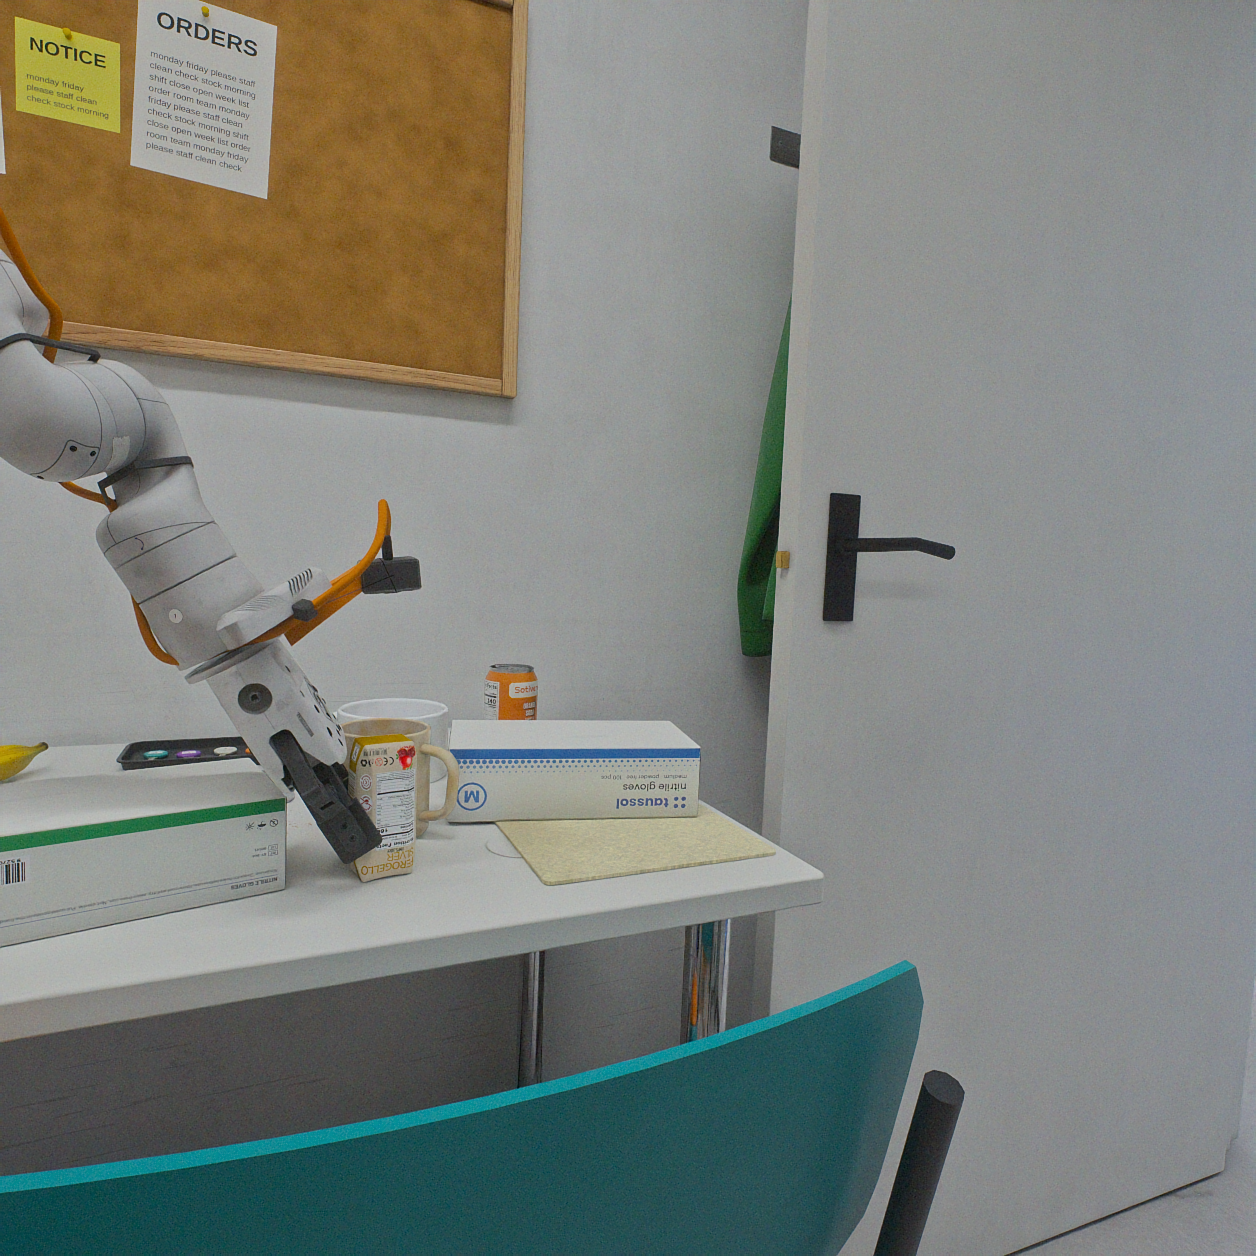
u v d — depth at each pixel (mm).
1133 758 1153
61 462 473
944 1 918
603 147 1179
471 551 1151
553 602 1209
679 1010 1366
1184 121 1080
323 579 551
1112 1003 1183
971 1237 1113
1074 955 1143
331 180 1022
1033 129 984
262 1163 248
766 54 1275
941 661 1002
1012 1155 1130
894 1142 1043
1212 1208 1256
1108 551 1097
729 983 1404
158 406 529
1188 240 1103
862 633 952
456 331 1102
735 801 1375
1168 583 1149
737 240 1282
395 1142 262
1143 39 1039
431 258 1080
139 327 951
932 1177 376
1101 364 1061
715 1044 314
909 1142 381
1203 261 1118
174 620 515
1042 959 1118
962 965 1062
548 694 1218
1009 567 1031
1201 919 1246
